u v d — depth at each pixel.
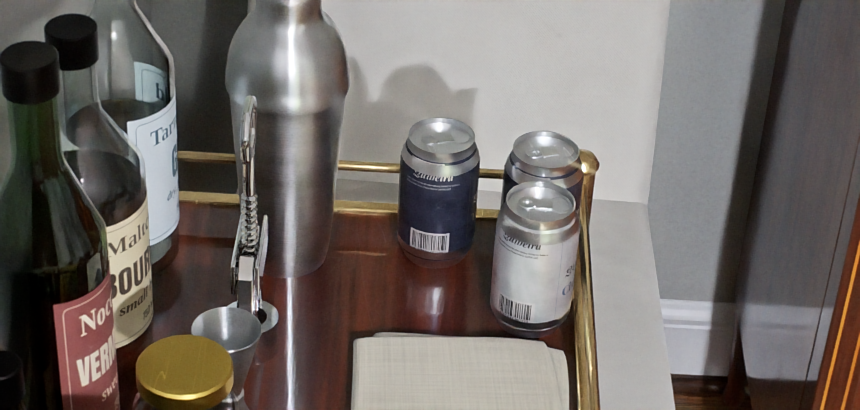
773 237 2.179
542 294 1.287
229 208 1.427
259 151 1.288
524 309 1.295
